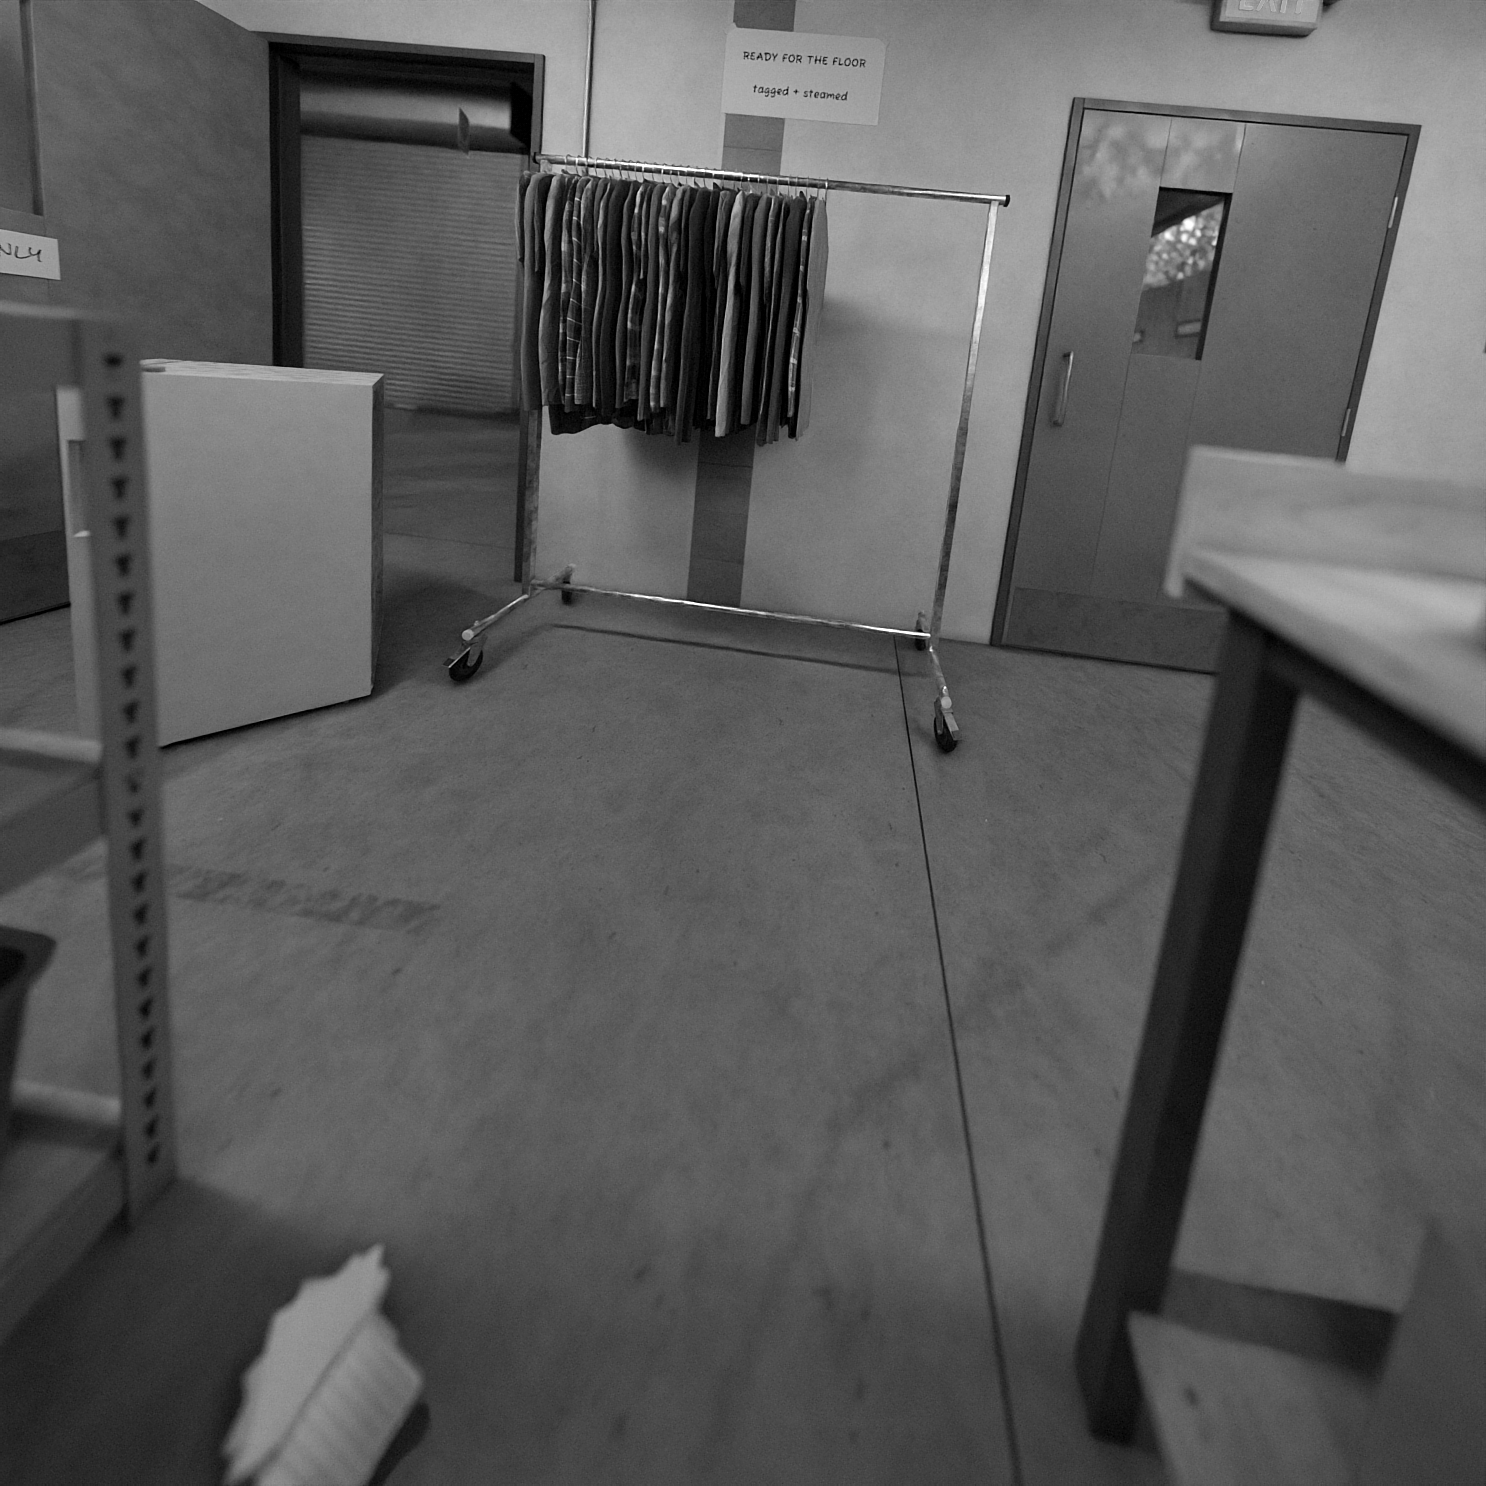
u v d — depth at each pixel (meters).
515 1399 0.465
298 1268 0.518
